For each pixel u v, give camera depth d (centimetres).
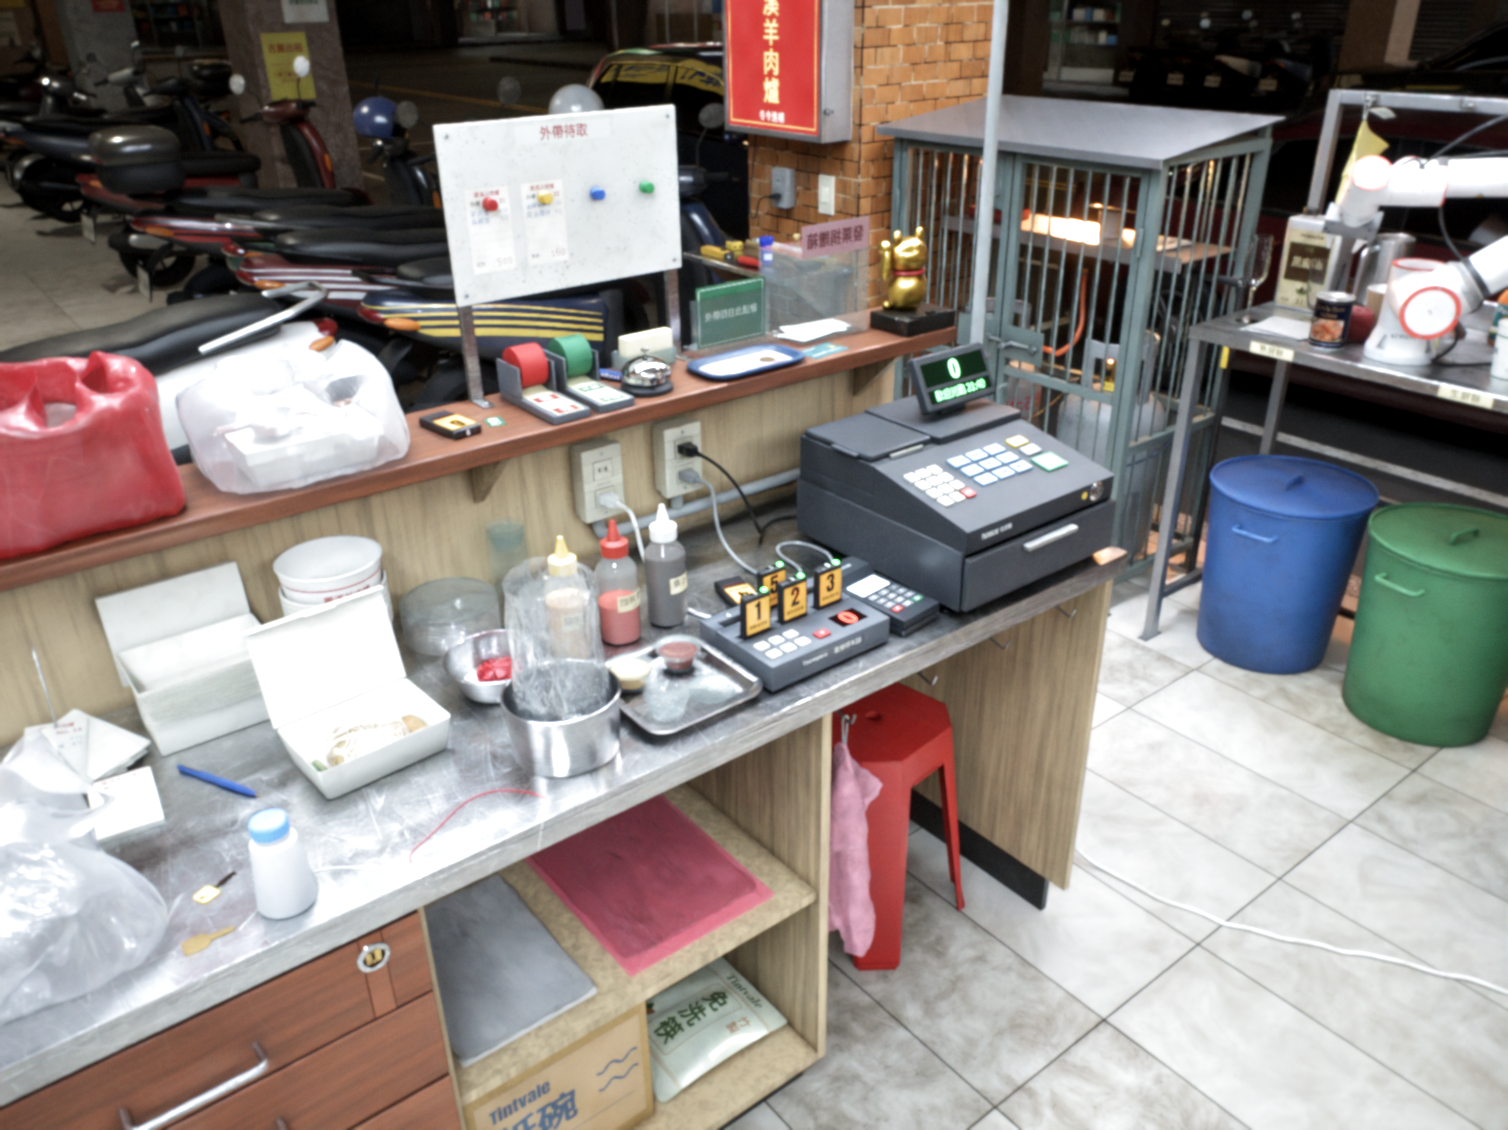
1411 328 249.8
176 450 358.2
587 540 197.8
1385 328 266.4
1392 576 278.8
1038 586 186.7
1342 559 303.2
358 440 154.3
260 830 118.6
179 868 129.6
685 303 480.9
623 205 182.4
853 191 371.6
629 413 175.7
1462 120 500.1
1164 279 597.4
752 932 174.3
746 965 208.2
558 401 174.3
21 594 146.0
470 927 174.8
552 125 170.4
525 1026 158.1
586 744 142.2
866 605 172.9
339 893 125.7
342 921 123.5
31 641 148.7
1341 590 310.8
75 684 154.0
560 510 192.2
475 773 144.5
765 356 196.2
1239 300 325.6
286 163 816.3
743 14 370.1
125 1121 114.1
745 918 175.8
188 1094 119.6
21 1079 107.3
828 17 344.0
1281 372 331.9
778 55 362.9
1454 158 248.8
